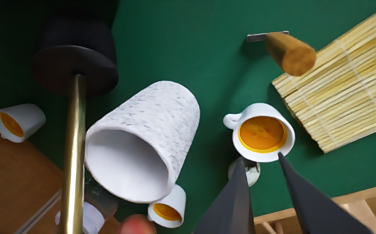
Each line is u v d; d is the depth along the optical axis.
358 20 0.182
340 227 0.076
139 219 0.388
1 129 0.330
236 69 0.231
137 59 0.258
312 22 0.191
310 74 0.203
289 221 1.276
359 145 0.235
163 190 0.179
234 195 0.117
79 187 0.144
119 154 0.227
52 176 0.706
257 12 0.199
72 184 0.142
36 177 0.669
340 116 0.217
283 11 0.193
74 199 0.138
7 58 0.315
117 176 0.211
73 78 0.190
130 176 0.218
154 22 0.230
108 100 0.302
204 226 0.102
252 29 0.207
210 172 0.317
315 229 0.079
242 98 0.246
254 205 0.326
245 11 0.201
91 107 0.318
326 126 0.226
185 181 0.342
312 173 0.270
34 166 0.680
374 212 1.080
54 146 0.393
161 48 0.242
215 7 0.207
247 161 0.259
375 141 0.228
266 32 0.205
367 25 0.176
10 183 0.610
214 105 0.260
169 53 0.243
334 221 0.079
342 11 0.182
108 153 0.213
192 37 0.227
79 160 0.153
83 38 0.196
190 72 0.247
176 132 0.182
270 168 0.284
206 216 0.108
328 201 0.089
